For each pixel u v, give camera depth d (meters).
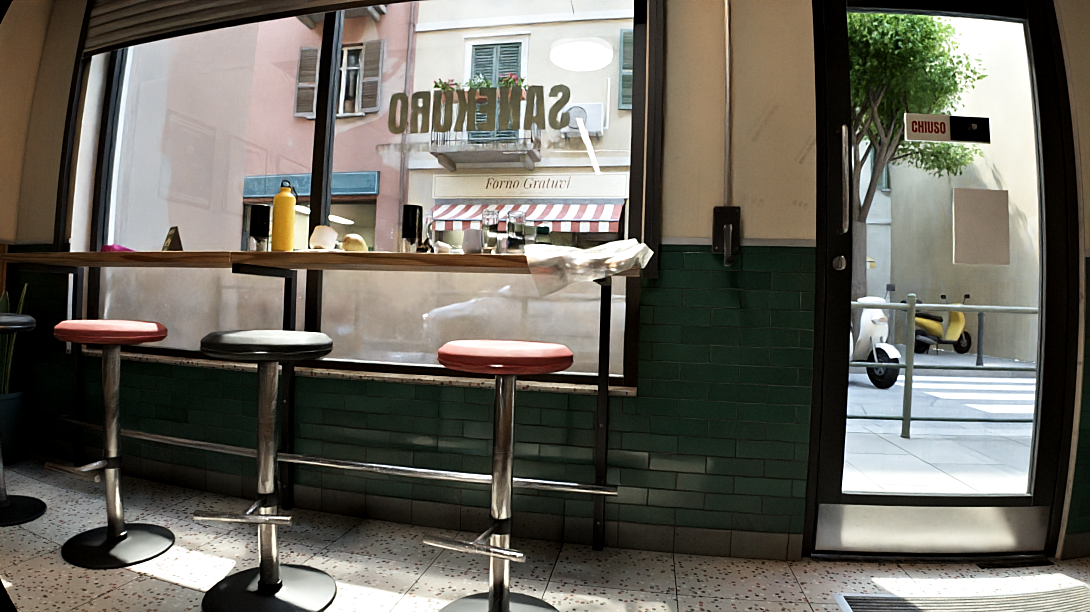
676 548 1.864
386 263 1.680
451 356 1.247
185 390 2.228
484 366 1.203
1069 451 1.665
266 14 2.142
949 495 1.752
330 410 2.102
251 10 2.163
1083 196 1.643
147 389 2.269
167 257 1.831
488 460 1.988
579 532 1.924
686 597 1.562
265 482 1.419
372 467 1.887
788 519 1.804
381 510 2.056
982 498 1.724
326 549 1.775
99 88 2.468
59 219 2.330
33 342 2.418
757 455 1.826
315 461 1.926
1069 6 1.642
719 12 1.875
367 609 1.426
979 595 1.467
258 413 1.423
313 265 1.818
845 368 1.818
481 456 1.994
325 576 1.564
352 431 2.084
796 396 1.808
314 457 1.938
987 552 1.714
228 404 2.187
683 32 1.896
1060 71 1.684
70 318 2.397
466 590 1.568
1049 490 1.678
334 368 2.232
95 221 2.490
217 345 1.282
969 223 1.767
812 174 1.814
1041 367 1.708
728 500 1.839
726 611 1.480
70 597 1.242
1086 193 1.641
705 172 1.876
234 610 1.318
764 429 1.824
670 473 1.875
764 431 1.824
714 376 1.856
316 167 2.263
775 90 1.838
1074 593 1.361
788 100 1.830
